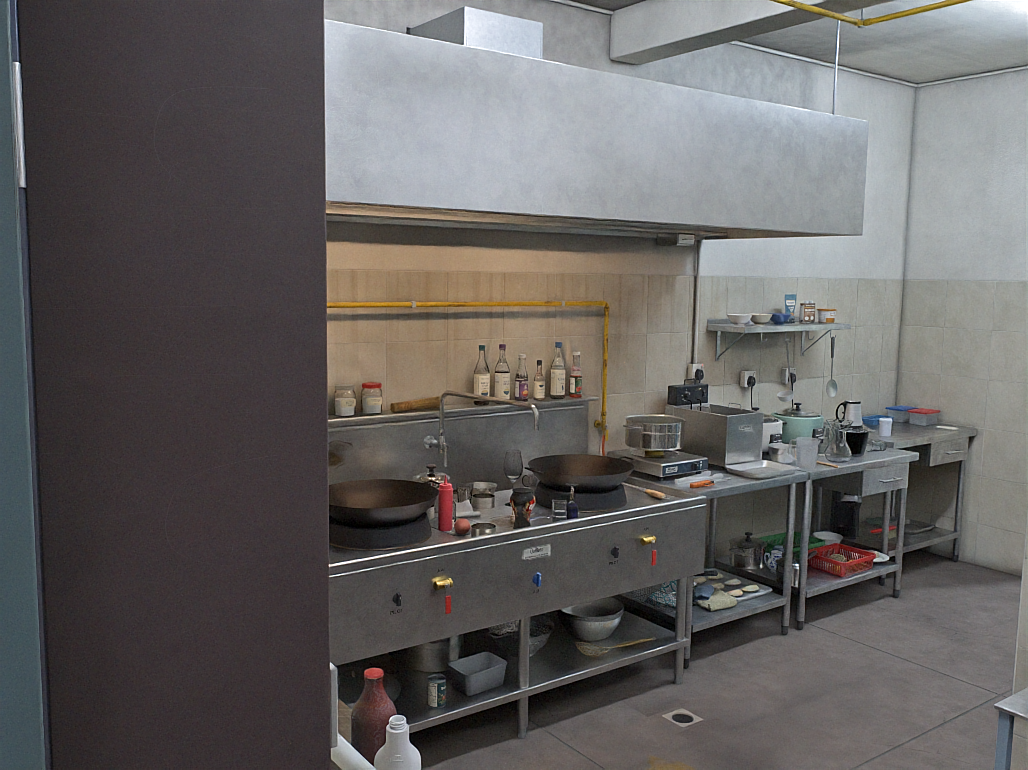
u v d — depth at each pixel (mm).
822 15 3414
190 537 796
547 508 3784
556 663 3710
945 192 5785
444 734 3528
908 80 5784
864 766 3342
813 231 3939
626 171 3288
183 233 766
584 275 4454
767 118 3695
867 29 4628
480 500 3751
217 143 775
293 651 863
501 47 3562
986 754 3440
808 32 4701
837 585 4767
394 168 2752
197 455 792
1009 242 5485
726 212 3612
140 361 756
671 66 4653
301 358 838
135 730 785
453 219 3795
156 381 766
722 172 3575
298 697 871
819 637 4544
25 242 701
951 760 3393
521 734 3508
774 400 5393
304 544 859
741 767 3322
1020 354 5464
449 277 4011
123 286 743
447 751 3402
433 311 3981
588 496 3731
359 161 2684
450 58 2824
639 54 4304
